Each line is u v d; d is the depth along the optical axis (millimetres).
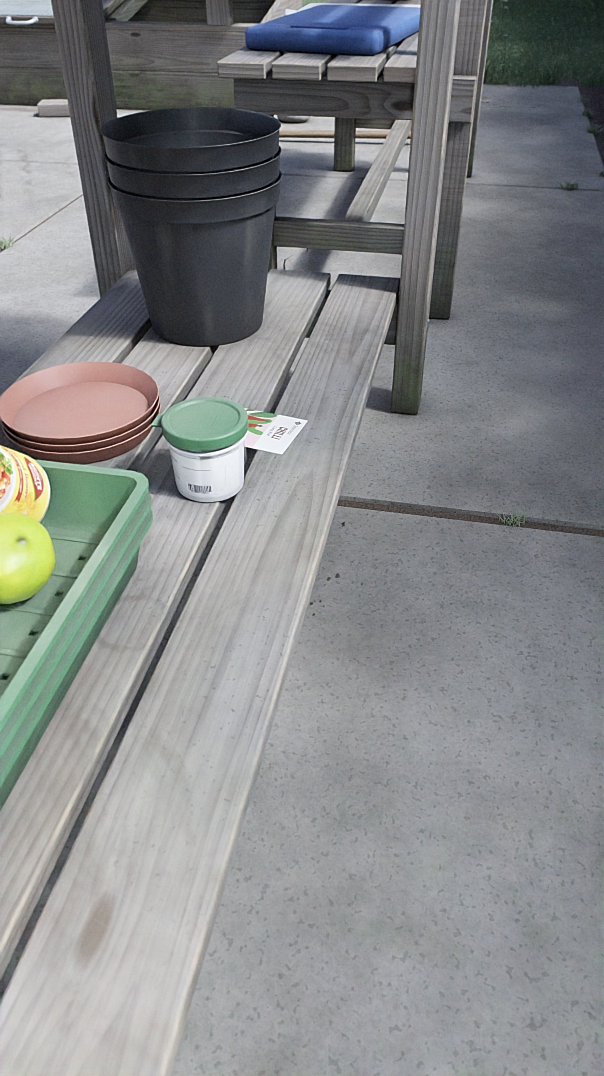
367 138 2738
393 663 890
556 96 3379
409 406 1303
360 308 1150
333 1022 607
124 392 915
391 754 796
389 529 1078
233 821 513
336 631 929
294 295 1189
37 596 629
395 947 650
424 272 1164
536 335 1549
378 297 1181
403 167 2512
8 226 2081
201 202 913
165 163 889
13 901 473
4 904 472
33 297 1711
